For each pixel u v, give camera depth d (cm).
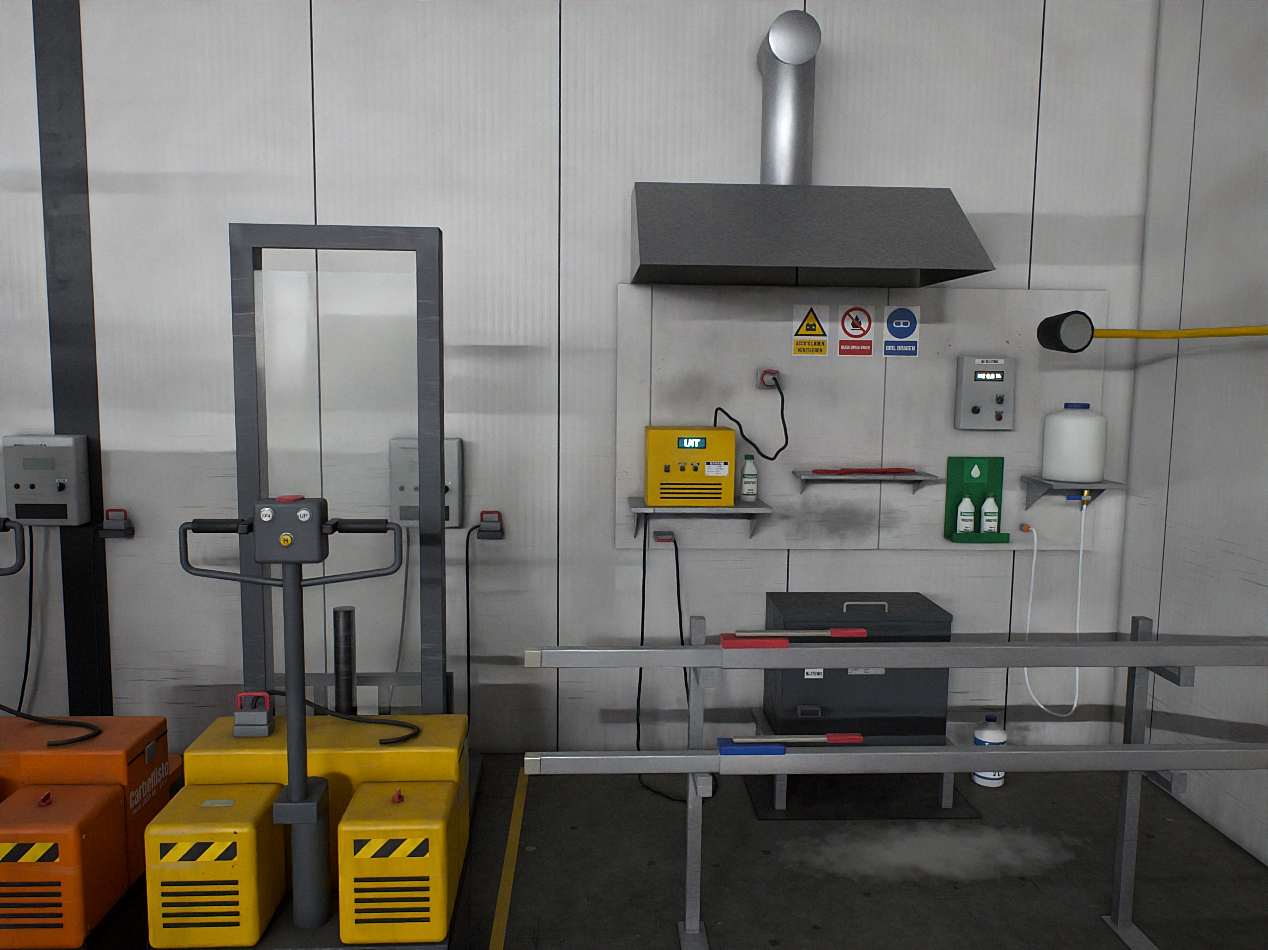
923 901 294.0
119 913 229.2
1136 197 388.9
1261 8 322.9
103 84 368.1
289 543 204.2
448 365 384.9
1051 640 407.7
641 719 404.0
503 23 371.7
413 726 246.8
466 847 256.0
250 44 368.7
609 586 397.3
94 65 367.2
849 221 334.5
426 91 373.2
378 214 377.4
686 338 385.5
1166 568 373.6
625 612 398.7
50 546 386.1
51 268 374.3
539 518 393.0
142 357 379.6
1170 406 371.8
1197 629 354.4
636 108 377.1
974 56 380.3
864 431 392.6
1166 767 262.4
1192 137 359.4
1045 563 403.9
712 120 378.8
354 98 372.4
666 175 380.4
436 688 258.6
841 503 395.4
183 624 391.7
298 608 208.5
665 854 320.6
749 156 380.9
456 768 236.8
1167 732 372.2
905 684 354.8
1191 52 360.4
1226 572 338.5
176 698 394.9
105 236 374.1
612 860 316.3
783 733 354.9
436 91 373.4
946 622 352.8
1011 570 403.6
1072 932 278.6
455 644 397.2
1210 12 349.5
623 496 391.4
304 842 220.4
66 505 374.1
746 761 257.3
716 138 379.6
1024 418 394.7
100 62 367.2
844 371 389.6
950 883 304.5
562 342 385.7
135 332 378.5
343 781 235.2
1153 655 258.8
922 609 360.0
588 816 347.0
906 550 400.8
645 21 373.8
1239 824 330.9
